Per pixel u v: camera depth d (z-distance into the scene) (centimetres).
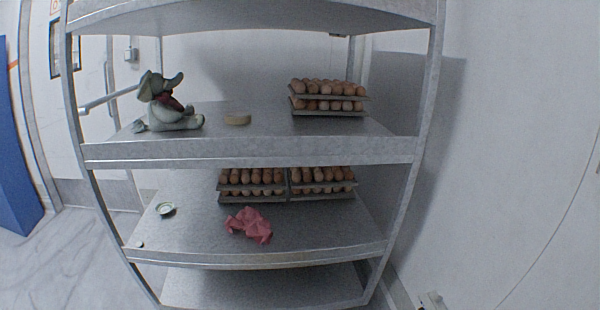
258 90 126.7
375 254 76.6
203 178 112.8
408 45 82.8
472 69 52.5
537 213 33.5
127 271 105.5
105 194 143.7
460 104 59.4
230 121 73.5
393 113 100.1
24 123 86.2
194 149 49.3
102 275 95.1
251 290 95.7
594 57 16.1
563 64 24.4
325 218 92.4
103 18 30.8
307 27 87.6
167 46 104.5
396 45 91.8
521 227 37.6
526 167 37.6
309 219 91.3
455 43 57.3
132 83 107.6
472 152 55.7
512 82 39.7
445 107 66.3
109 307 78.2
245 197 97.0
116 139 57.8
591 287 14.6
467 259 54.5
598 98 17.4
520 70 36.6
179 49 107.0
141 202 141.6
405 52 85.7
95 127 120.8
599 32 12.8
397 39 90.2
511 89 40.3
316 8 48.7
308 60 124.3
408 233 88.1
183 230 77.4
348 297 95.7
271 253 67.4
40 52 78.7
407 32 82.0
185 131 66.4
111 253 113.5
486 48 45.8
